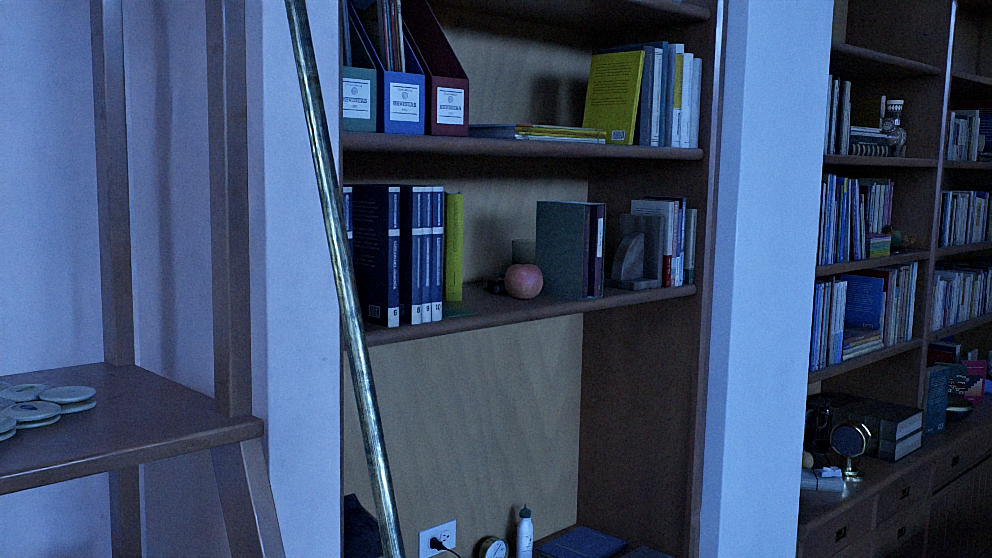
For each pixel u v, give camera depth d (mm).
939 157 3192
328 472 1357
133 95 1519
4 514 1457
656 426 2308
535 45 2206
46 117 1436
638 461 2360
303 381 1307
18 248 1428
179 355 1470
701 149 2141
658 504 2324
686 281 2180
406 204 1549
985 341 4551
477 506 2241
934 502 3396
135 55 1500
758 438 2328
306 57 943
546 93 2254
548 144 1748
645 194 2275
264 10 1198
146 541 1635
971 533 3784
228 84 1058
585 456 2494
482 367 2199
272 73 1216
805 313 2442
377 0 1480
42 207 1447
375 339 1494
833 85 2603
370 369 921
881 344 3066
